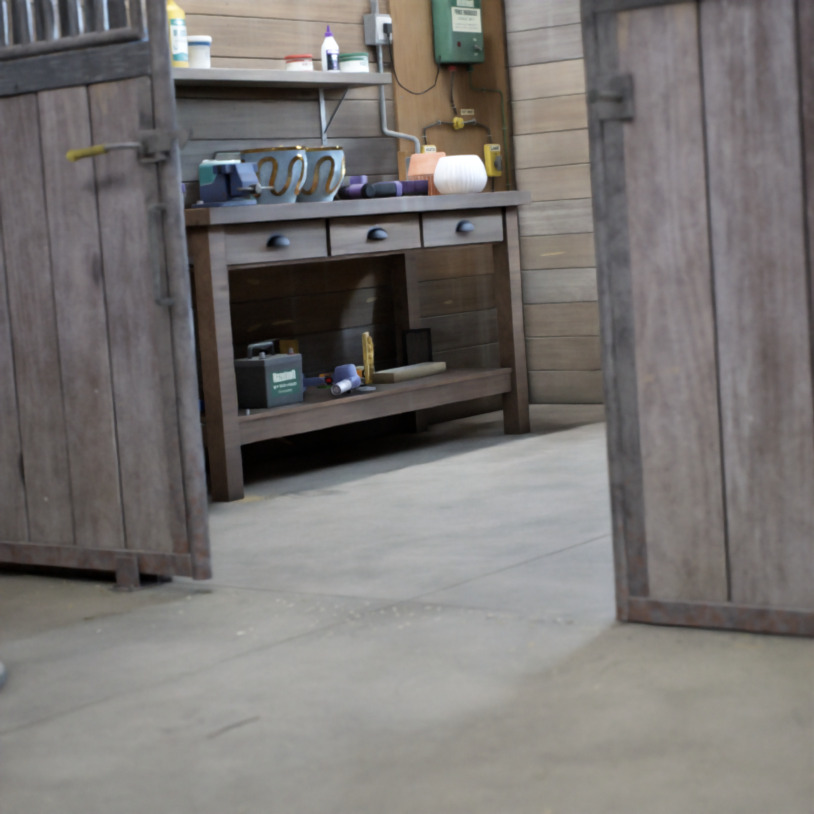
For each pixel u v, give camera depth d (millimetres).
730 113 3468
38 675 3625
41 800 2808
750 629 3562
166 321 4294
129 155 4310
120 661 3696
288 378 6123
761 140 3437
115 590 4444
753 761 2757
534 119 7901
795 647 3431
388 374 6655
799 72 3388
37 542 4656
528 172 7952
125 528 4461
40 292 4544
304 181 6047
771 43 3403
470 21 7551
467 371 6943
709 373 3555
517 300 6978
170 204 4250
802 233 3411
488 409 7844
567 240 7875
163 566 4393
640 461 3665
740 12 3432
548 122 7862
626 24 3574
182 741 3081
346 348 7118
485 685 3310
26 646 3895
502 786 2721
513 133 7971
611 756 2832
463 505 5384
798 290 3429
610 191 3632
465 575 4335
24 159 4524
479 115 7750
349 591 4241
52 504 4609
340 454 6774
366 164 7205
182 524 4340
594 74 3623
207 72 6231
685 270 3559
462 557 4566
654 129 3563
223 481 5771
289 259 5999
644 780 2703
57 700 3416
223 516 5489
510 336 6969
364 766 2868
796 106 3389
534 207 7953
